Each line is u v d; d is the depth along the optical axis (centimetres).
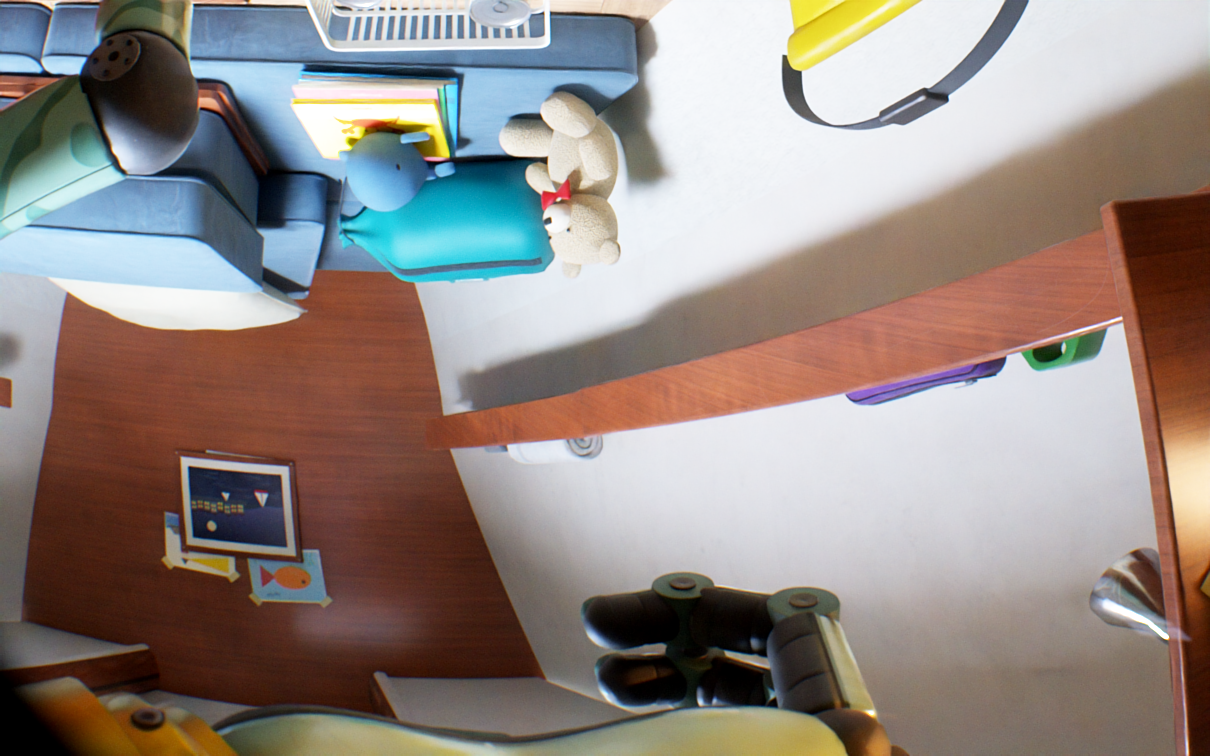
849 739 9.8
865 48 104.5
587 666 165.0
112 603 148.0
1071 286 63.7
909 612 99.3
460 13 111.1
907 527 98.9
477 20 103.5
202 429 181.5
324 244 186.4
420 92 114.7
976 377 78.7
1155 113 77.1
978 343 69.7
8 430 147.2
